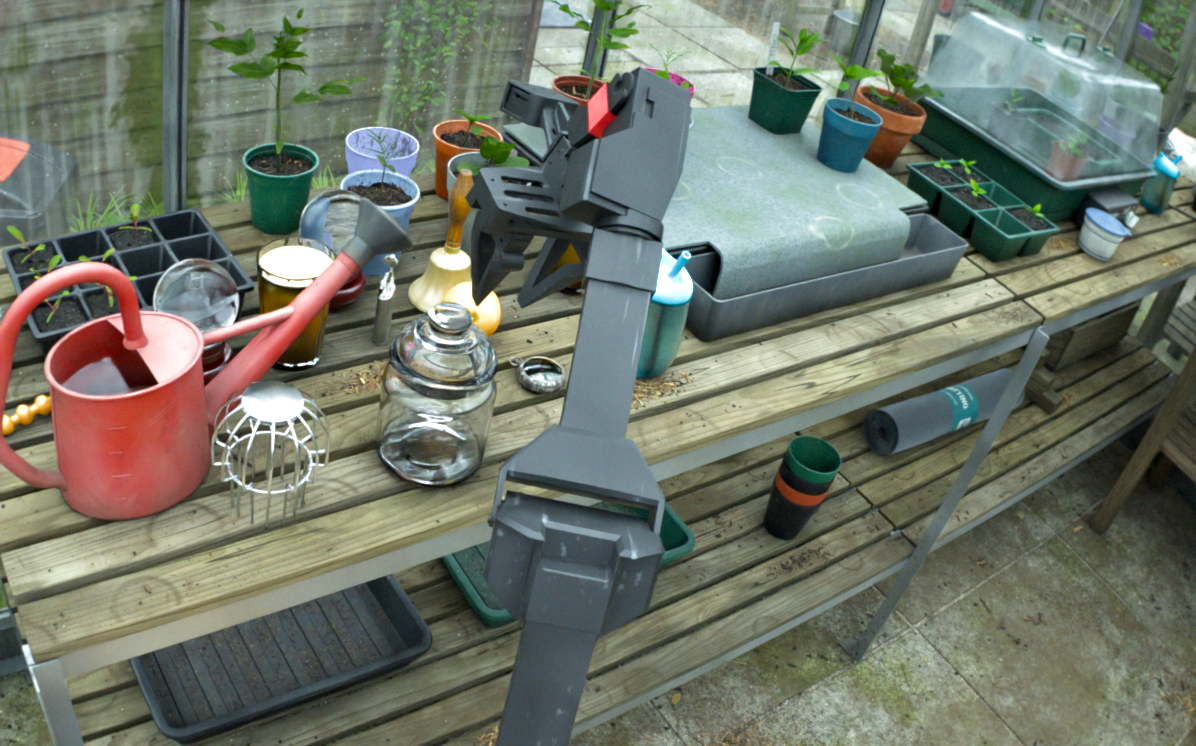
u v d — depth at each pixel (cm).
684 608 151.5
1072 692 185.6
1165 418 202.9
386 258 103.0
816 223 129.3
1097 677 189.5
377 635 138.9
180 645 132.3
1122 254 164.1
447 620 143.3
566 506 62.5
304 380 100.3
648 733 167.9
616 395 63.3
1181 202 200.7
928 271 134.5
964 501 181.0
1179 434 214.6
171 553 81.7
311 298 88.7
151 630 77.4
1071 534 224.5
